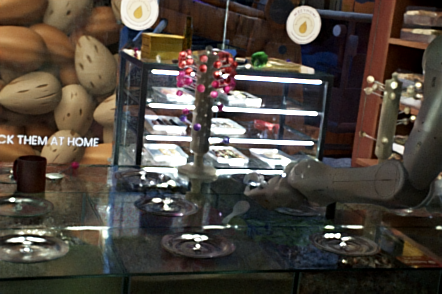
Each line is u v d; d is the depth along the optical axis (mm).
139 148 3881
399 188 1471
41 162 2175
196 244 1885
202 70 2449
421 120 1456
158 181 2494
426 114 1449
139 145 3878
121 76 4361
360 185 1575
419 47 4959
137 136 3869
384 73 5363
